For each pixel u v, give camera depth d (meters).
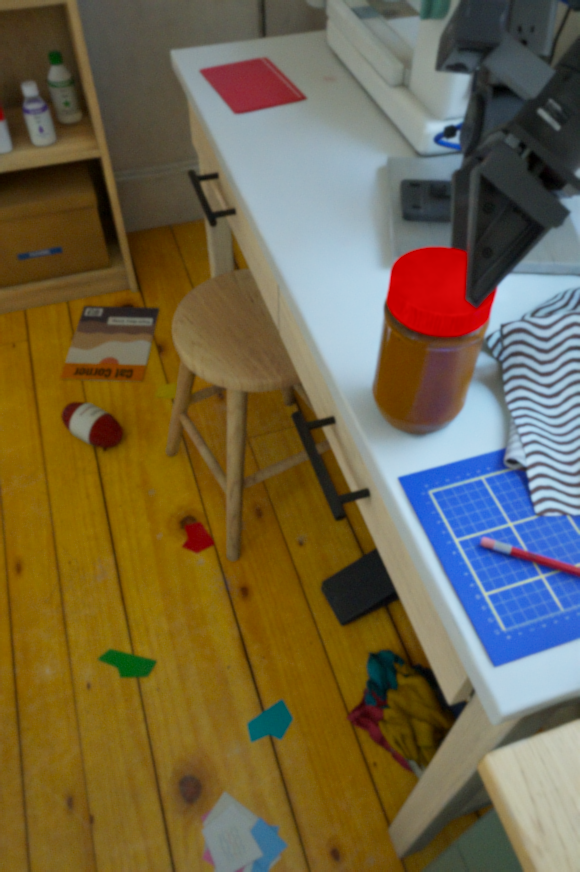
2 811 1.120
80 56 1.435
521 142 0.473
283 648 1.292
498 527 0.572
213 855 1.079
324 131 0.980
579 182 0.475
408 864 1.077
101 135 1.570
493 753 0.480
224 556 1.412
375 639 1.304
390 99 0.961
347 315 0.738
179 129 1.928
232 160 0.930
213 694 1.238
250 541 1.434
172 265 2.001
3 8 1.334
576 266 0.772
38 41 1.631
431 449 0.626
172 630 1.312
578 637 0.514
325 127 0.987
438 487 0.597
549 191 0.514
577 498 0.586
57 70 1.583
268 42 1.163
